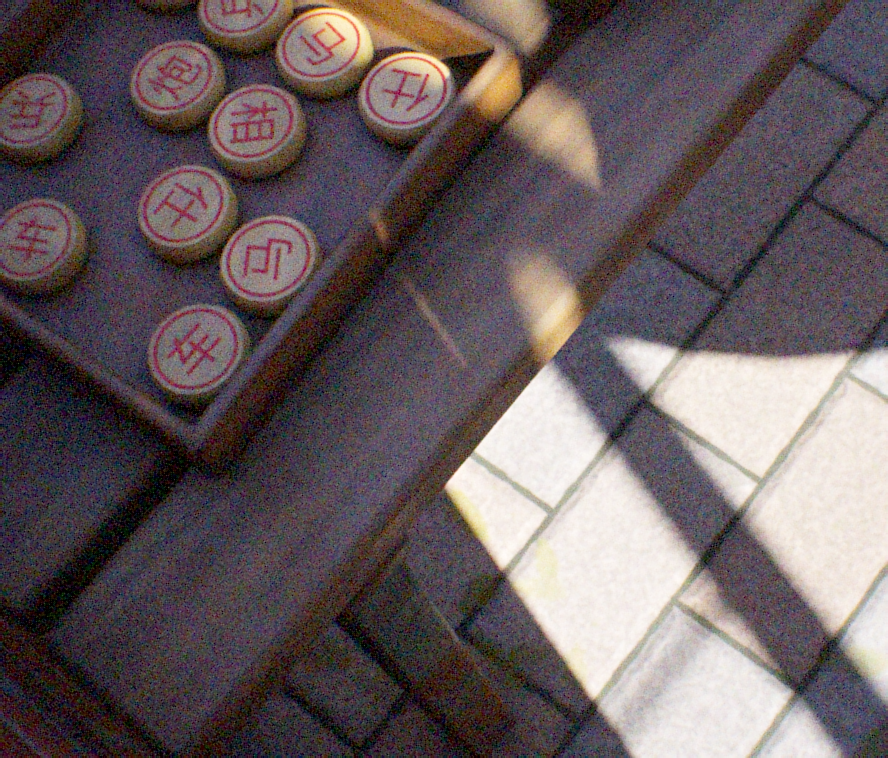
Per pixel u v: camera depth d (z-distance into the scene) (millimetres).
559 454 977
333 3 598
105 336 540
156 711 486
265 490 518
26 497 520
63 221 547
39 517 517
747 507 956
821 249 1031
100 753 497
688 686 910
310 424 528
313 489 518
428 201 553
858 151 1063
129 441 528
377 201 525
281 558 507
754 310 1014
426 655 687
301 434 526
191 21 599
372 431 526
